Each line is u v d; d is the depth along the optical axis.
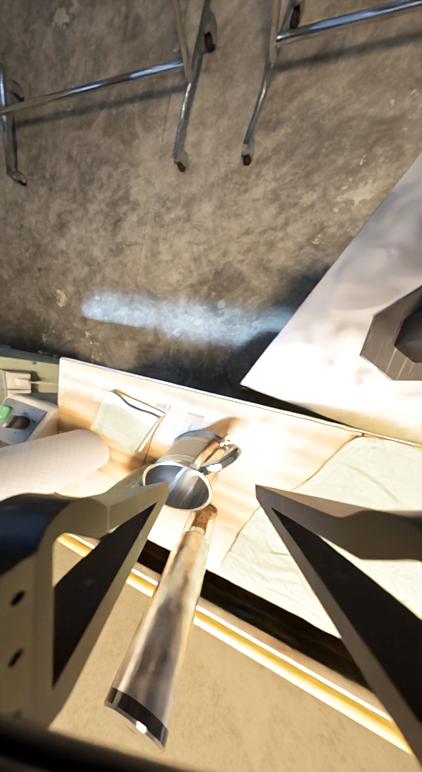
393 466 0.212
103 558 0.059
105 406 0.318
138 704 0.117
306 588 0.280
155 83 0.791
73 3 0.798
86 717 0.284
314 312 0.329
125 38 0.778
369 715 0.227
